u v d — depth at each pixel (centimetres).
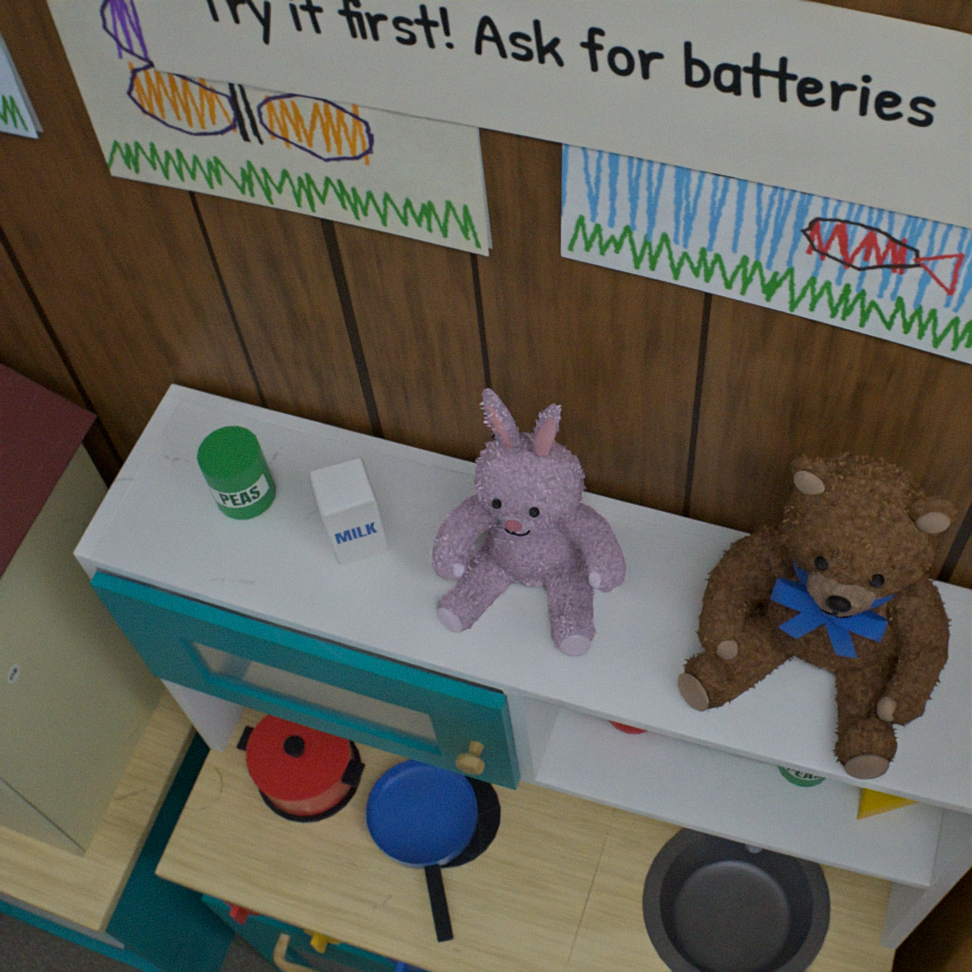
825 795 104.0
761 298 75.3
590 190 72.1
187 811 122.6
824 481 74.6
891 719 83.3
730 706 88.1
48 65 75.7
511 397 91.5
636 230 73.6
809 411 83.4
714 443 89.2
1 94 78.4
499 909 118.7
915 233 67.8
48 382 110.1
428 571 93.3
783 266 72.7
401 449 99.4
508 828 123.4
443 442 99.2
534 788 125.9
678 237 73.2
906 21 57.0
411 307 86.1
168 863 119.5
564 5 61.6
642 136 67.3
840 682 86.8
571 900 119.5
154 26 69.9
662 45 62.0
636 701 88.1
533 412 92.3
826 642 82.7
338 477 88.9
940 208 65.6
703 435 88.8
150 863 135.5
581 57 64.0
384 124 72.0
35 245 92.7
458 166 73.1
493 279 81.3
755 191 68.7
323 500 87.7
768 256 72.4
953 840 95.5
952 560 92.9
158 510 95.4
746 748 86.4
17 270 96.3
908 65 58.9
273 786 118.6
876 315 73.6
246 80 71.6
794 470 75.5
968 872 123.3
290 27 67.4
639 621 91.6
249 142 76.3
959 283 69.7
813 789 104.3
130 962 158.0
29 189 87.0
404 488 97.4
